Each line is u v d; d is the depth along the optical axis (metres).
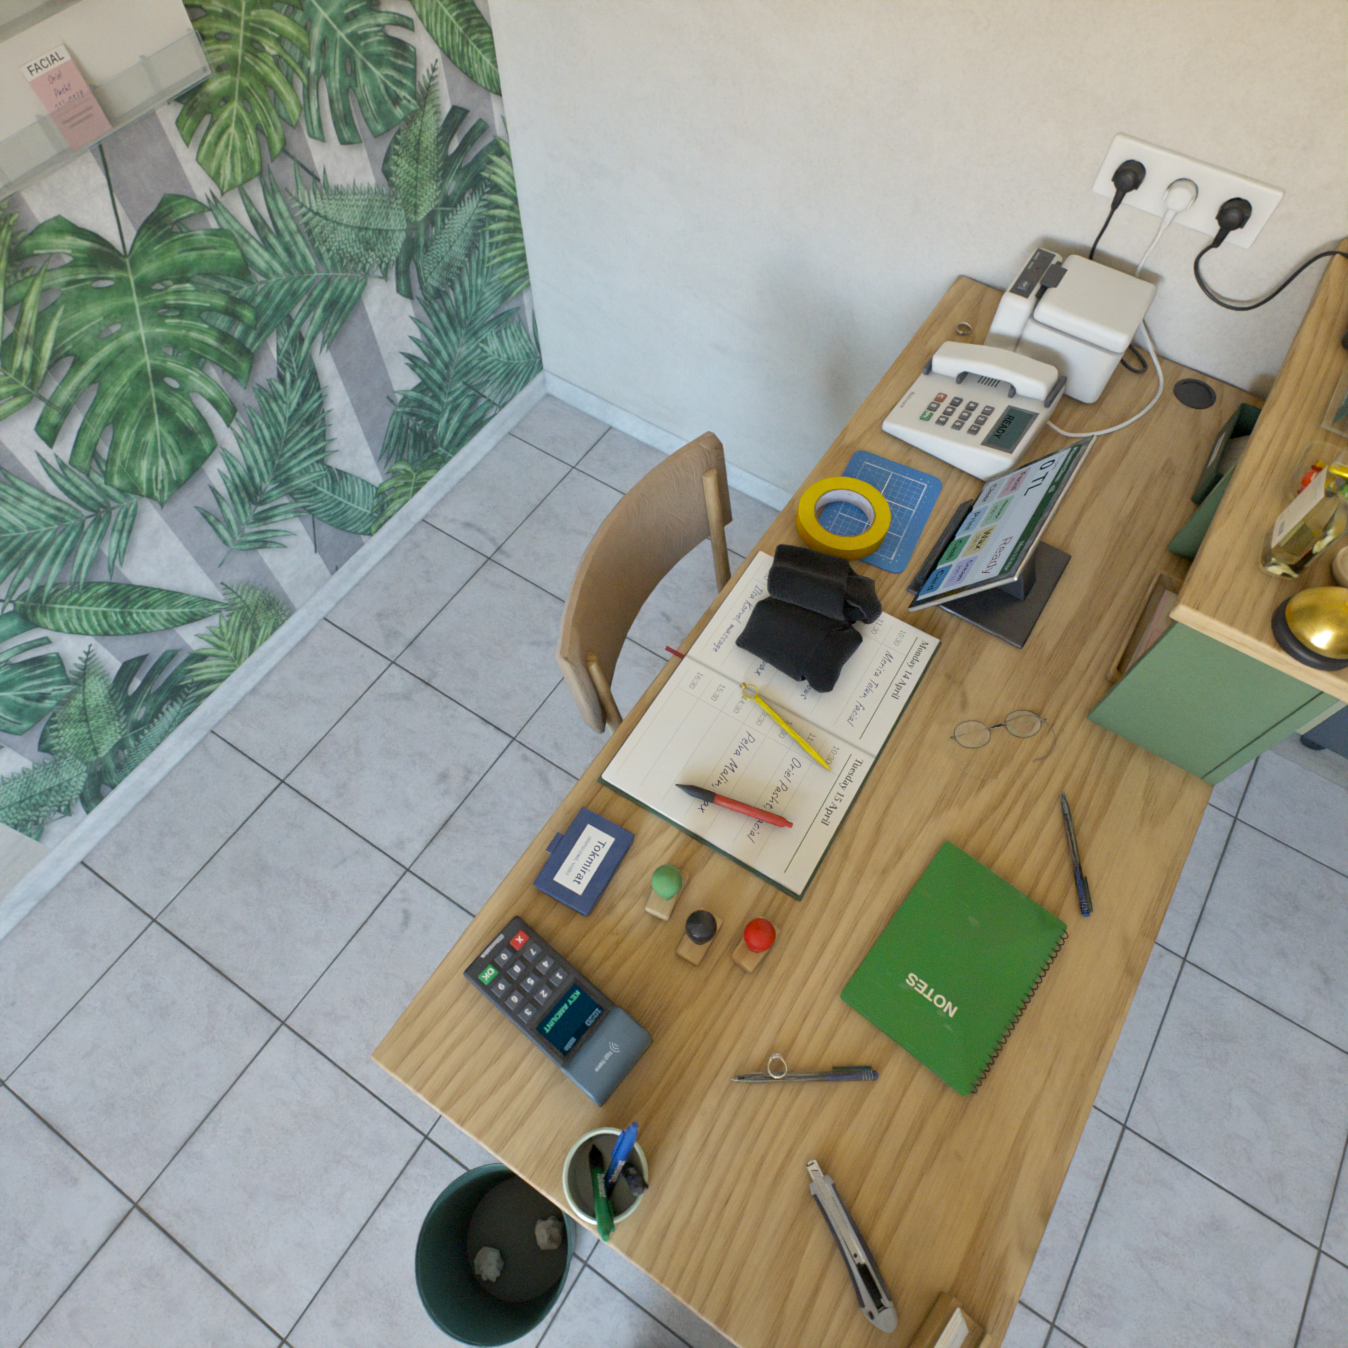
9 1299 1.398
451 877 1.728
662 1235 0.819
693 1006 0.914
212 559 1.671
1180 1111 1.556
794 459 2.036
